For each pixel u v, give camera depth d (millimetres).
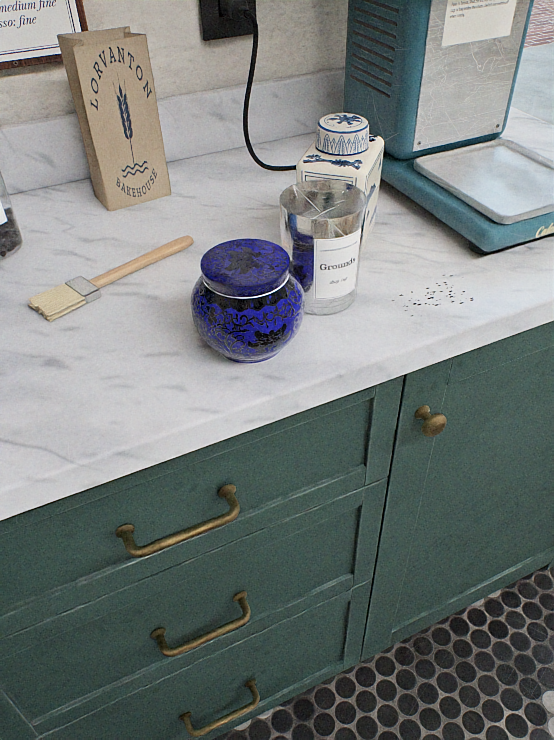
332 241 589
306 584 879
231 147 983
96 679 782
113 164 803
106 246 768
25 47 786
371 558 904
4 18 758
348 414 677
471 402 776
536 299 668
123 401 562
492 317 645
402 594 1060
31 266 737
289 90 968
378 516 835
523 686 1204
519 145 852
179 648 746
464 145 865
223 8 852
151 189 851
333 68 1003
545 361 795
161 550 603
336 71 987
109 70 738
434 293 680
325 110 1016
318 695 1199
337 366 592
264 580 819
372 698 1193
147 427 537
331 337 625
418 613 1150
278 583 841
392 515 852
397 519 866
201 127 942
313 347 614
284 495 718
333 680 1219
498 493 981
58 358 609
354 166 659
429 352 628
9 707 720
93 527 605
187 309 666
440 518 942
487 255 736
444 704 1183
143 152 816
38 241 781
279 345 569
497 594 1347
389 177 838
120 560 656
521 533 1134
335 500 762
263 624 880
